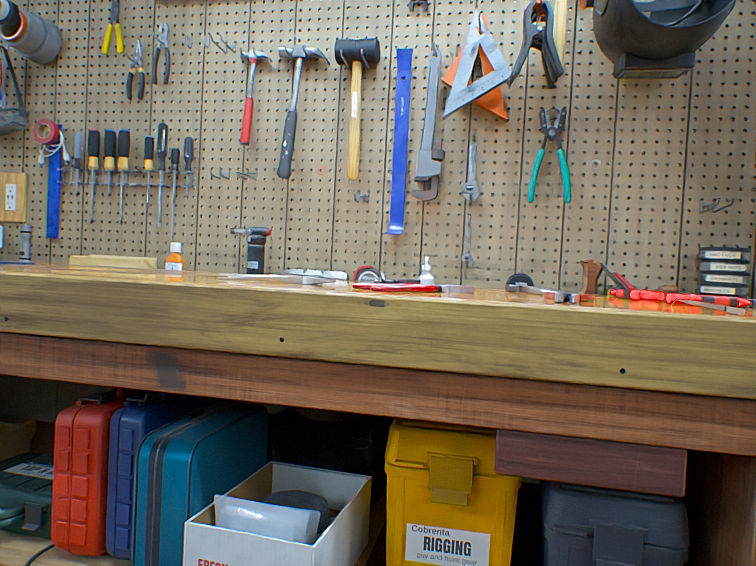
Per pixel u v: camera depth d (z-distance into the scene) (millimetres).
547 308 668
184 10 1519
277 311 739
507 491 787
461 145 1372
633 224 1294
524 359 674
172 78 1531
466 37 1364
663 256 1282
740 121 1244
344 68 1430
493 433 809
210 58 1506
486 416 697
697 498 825
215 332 758
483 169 1362
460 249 1378
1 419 1614
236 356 766
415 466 793
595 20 1167
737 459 699
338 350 723
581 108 1312
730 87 1246
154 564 826
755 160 1239
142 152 1555
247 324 748
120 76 1564
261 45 1475
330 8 1437
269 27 1469
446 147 1380
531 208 1341
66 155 1578
